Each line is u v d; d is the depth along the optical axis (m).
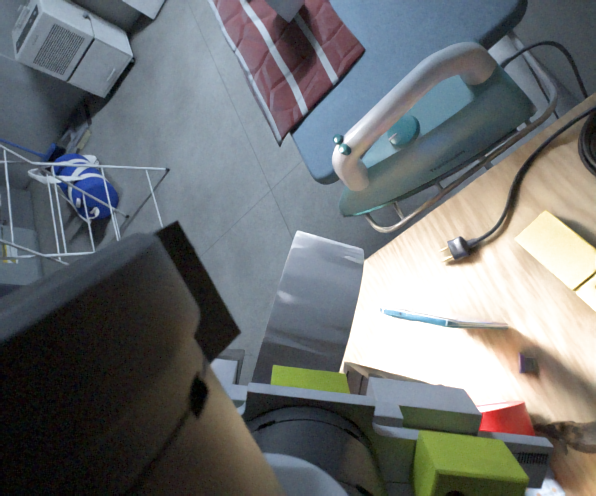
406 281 0.572
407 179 0.592
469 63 0.480
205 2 2.583
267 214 2.018
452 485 0.141
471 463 0.145
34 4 2.615
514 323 0.486
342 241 1.742
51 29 2.618
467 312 0.519
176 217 2.451
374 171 0.588
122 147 2.944
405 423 0.182
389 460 0.161
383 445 0.160
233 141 2.242
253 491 0.052
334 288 0.240
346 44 0.715
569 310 0.456
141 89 2.899
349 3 0.728
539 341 0.469
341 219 1.760
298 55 0.780
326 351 0.231
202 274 0.075
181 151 2.513
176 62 2.683
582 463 0.431
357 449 0.143
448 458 0.146
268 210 2.018
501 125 0.531
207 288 0.075
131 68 3.026
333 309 0.235
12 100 3.228
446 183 1.512
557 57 1.100
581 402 0.439
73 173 2.808
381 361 0.577
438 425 0.182
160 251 0.053
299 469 0.080
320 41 0.752
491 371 0.494
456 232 0.541
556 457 0.445
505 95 0.502
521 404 0.416
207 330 0.073
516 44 0.569
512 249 0.498
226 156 2.259
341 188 1.782
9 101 3.226
